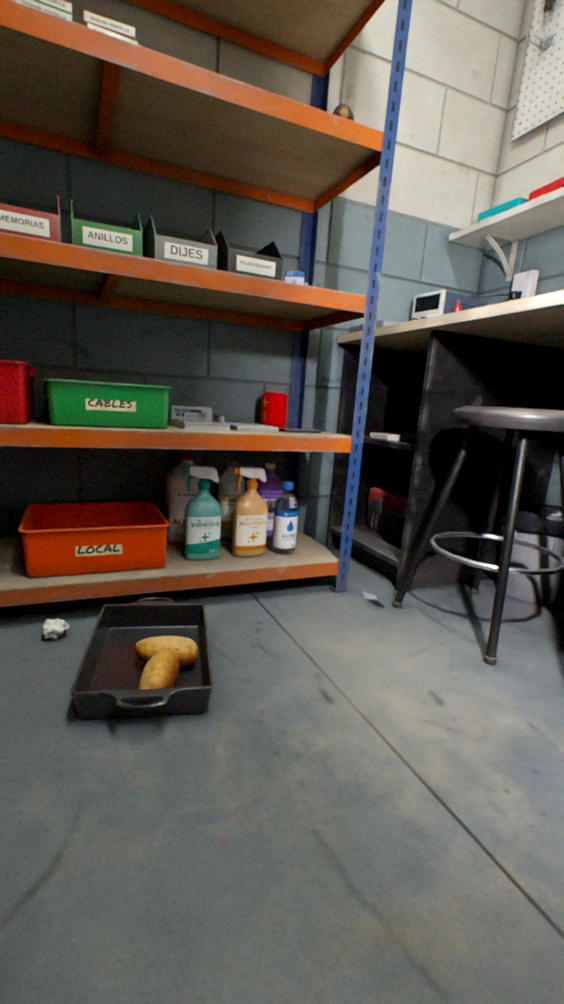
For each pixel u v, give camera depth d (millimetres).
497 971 462
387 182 1130
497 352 1343
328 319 1423
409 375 1764
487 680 971
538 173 1571
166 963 450
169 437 1084
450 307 1578
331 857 566
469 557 1511
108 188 1263
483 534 1338
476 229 1570
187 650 921
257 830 596
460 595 1423
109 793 636
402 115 1526
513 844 600
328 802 646
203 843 573
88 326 1327
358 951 470
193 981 437
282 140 1145
